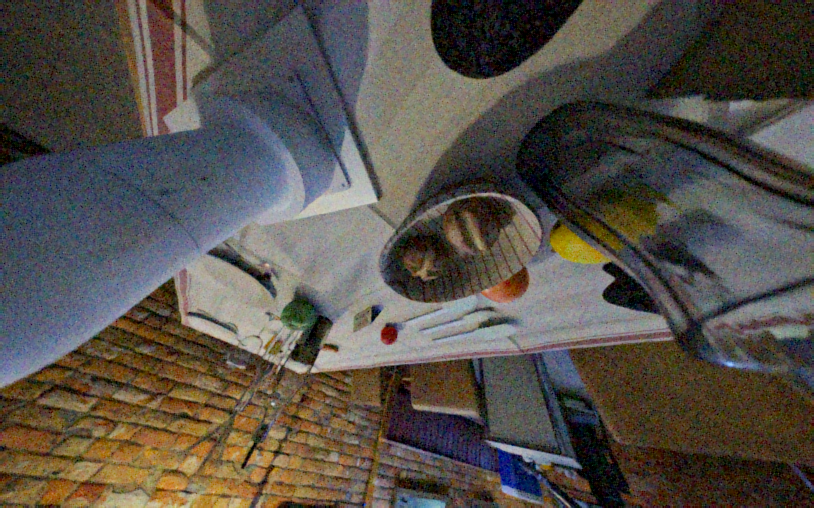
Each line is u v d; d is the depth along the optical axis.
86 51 0.890
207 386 1.481
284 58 0.182
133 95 0.988
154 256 0.108
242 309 0.756
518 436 1.044
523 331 0.444
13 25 0.878
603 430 2.737
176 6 0.179
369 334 0.659
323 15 0.165
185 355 1.473
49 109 1.156
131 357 1.304
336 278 0.453
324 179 0.230
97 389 1.171
